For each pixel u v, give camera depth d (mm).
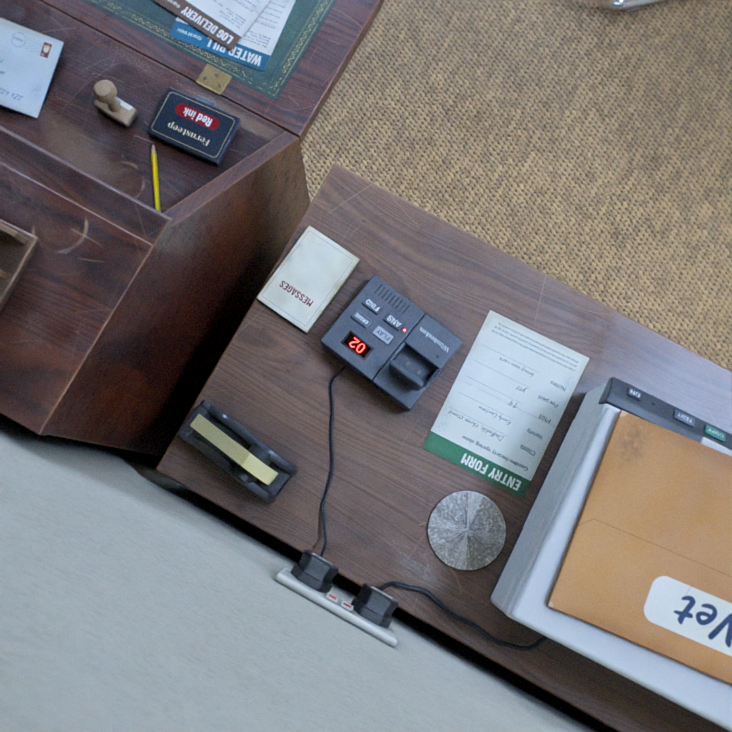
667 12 2037
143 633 457
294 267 1151
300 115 1191
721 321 1924
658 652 929
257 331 1145
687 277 1939
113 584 522
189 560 740
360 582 1096
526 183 1972
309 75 1201
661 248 1949
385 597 915
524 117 1996
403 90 2006
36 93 1188
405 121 1994
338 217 1169
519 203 1965
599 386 1135
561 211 1962
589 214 1961
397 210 1171
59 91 1196
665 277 1939
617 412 978
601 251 1948
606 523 949
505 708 896
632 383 1135
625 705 1074
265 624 651
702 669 926
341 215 1170
